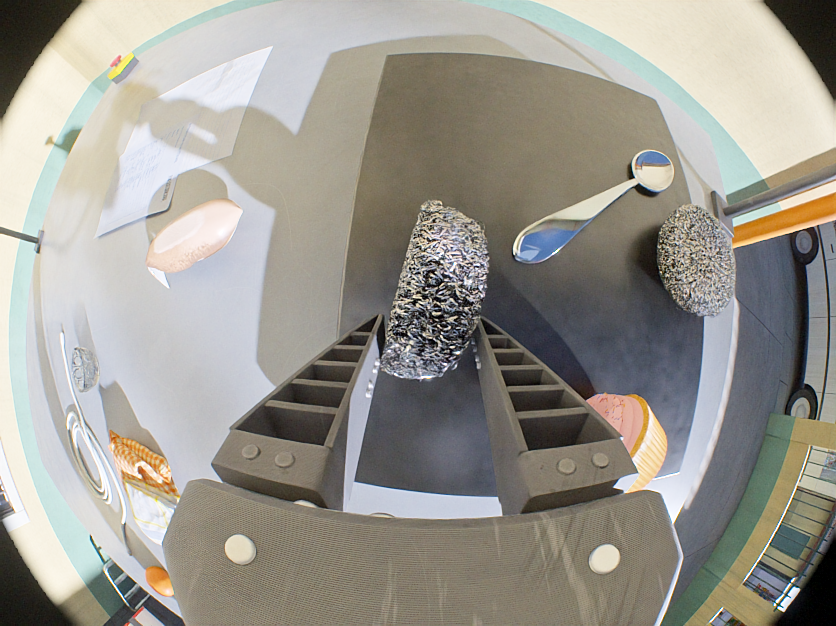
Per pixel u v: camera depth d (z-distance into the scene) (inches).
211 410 8.65
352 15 9.59
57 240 7.91
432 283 3.98
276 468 2.03
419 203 7.30
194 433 8.55
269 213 9.03
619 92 6.79
